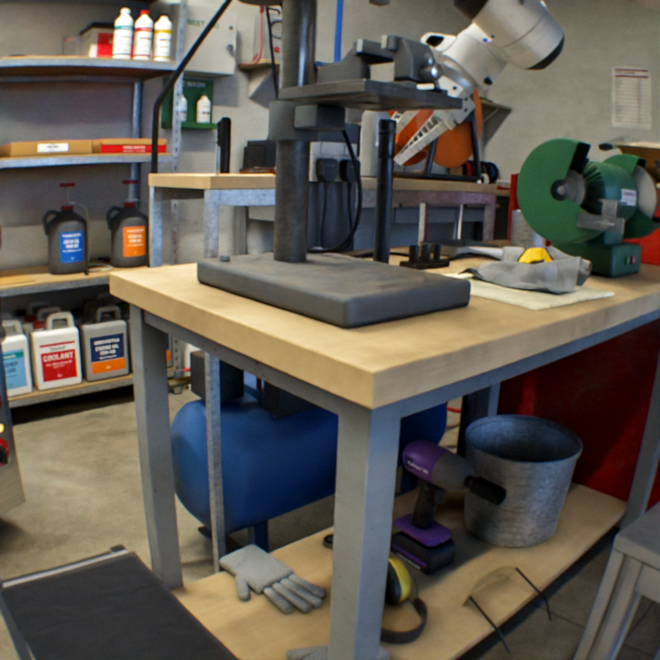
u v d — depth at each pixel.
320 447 1.443
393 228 3.959
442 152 1.545
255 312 0.716
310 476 1.425
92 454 2.017
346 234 1.255
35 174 2.412
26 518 1.569
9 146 1.988
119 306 2.568
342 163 1.185
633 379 1.481
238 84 2.995
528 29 0.748
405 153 0.908
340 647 0.667
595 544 1.574
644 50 3.341
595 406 1.575
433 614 1.042
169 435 1.020
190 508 1.390
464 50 0.849
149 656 0.762
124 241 2.444
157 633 0.814
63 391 2.273
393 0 3.564
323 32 3.271
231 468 1.299
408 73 0.685
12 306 2.460
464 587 1.122
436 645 0.957
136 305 0.879
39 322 2.224
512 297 0.843
